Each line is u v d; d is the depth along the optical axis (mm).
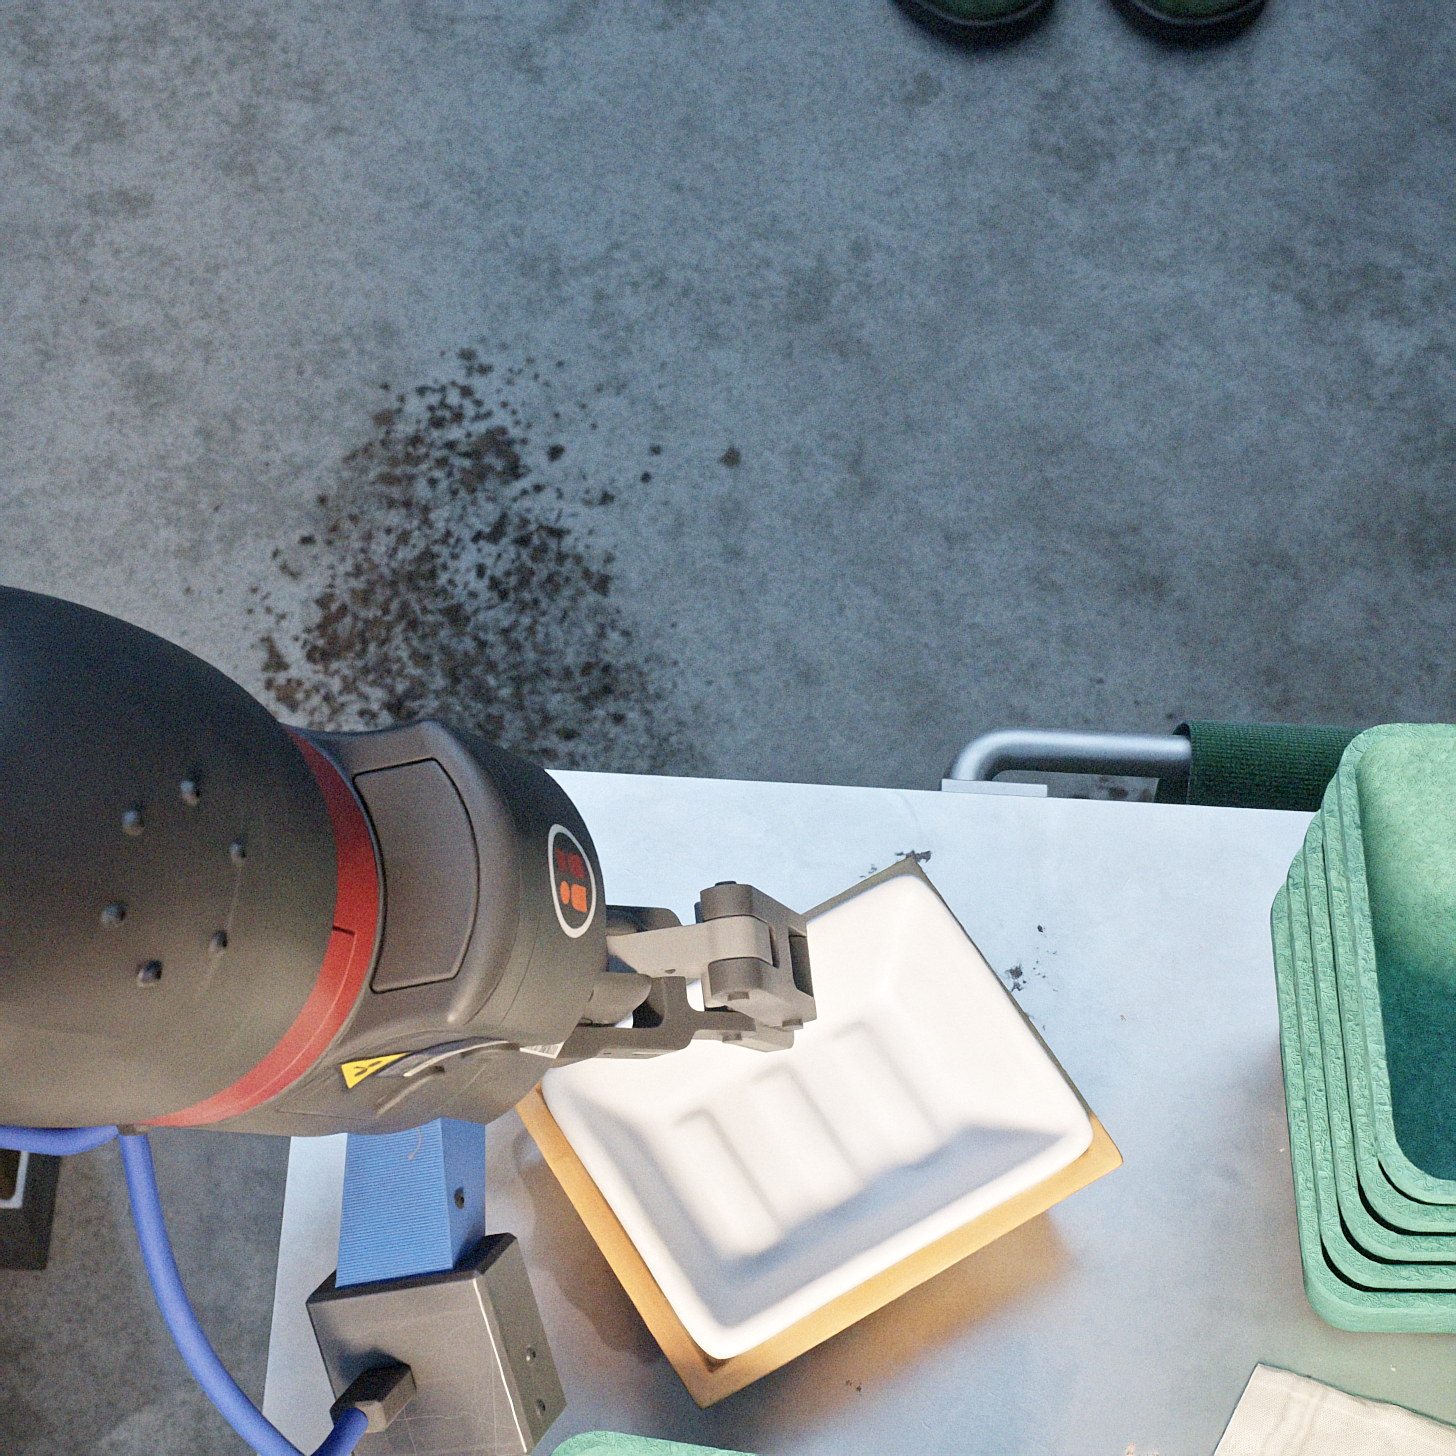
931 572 2009
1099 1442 892
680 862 957
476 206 2106
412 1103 740
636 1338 898
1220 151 2147
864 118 2147
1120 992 946
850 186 2124
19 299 2062
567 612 1987
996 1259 911
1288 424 2064
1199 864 964
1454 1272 826
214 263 2079
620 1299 902
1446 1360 906
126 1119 647
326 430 2033
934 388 2064
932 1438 890
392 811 687
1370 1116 797
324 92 2137
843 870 958
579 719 1958
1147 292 2100
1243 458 2052
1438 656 2000
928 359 2073
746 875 956
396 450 2029
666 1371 894
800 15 2178
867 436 2047
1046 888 958
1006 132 2147
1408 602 2014
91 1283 1804
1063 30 2182
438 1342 745
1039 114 2153
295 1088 686
